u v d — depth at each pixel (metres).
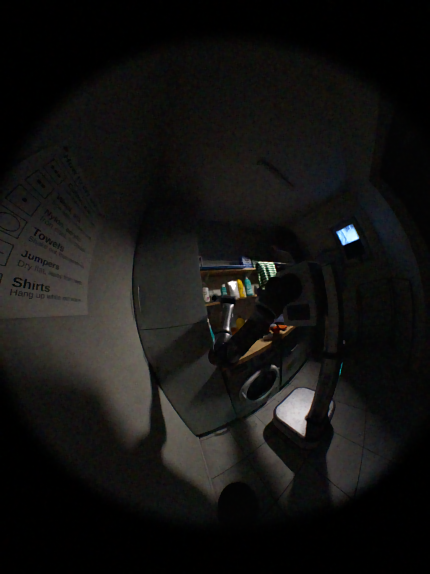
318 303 0.319
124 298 0.317
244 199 1.120
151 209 0.543
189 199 0.963
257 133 0.245
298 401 0.351
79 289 0.073
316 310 0.307
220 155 0.466
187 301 0.563
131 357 0.227
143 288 0.459
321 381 0.227
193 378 0.443
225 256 1.445
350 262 0.891
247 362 0.640
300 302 0.375
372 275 0.521
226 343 0.339
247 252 1.648
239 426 0.343
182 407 0.319
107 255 0.187
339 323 0.245
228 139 0.310
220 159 0.511
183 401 0.345
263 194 1.024
